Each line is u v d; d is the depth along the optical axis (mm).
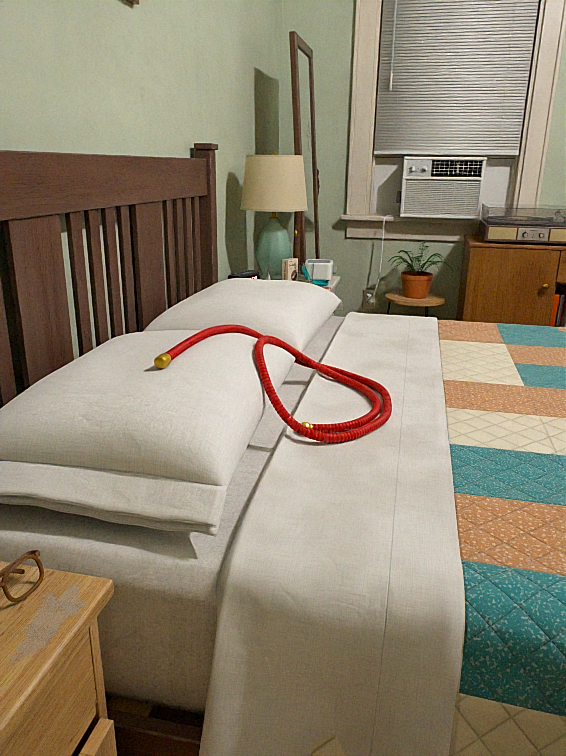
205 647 807
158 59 1802
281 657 747
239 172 2700
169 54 1875
